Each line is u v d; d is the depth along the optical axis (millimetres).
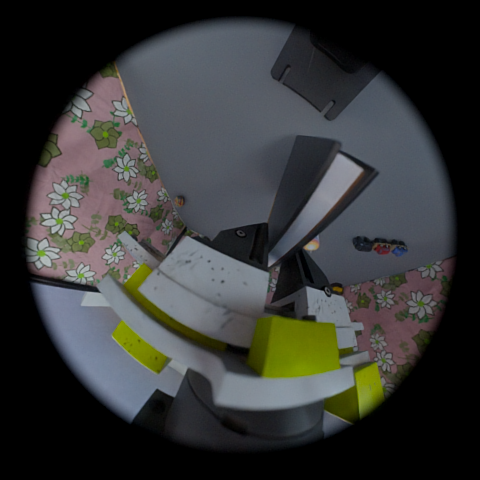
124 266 306
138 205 324
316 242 225
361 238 188
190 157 238
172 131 168
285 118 101
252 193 281
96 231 160
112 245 237
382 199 97
